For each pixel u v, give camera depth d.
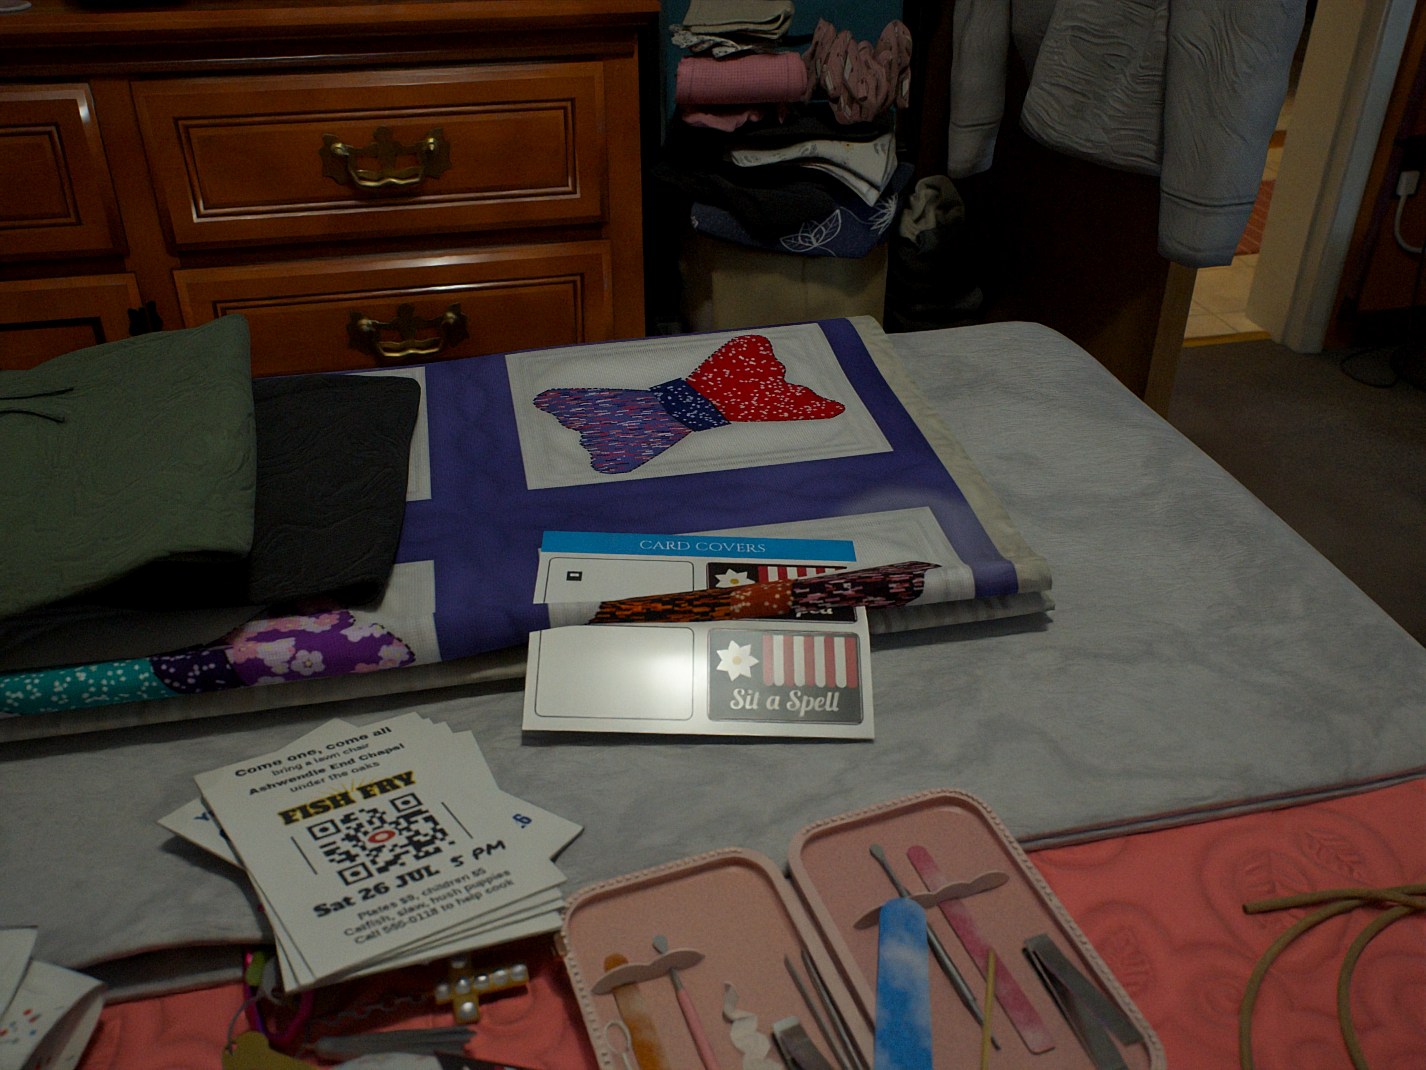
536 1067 0.588
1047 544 0.922
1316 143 2.501
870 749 0.745
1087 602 0.863
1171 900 0.670
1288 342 2.644
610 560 0.820
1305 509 2.114
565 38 1.506
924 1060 0.565
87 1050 0.597
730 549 0.836
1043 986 0.611
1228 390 2.479
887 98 1.545
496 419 1.003
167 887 0.648
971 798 0.693
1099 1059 0.580
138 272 1.541
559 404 1.022
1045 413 1.073
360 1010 0.614
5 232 1.472
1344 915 0.661
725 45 1.486
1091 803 0.709
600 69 1.530
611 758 0.738
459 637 0.753
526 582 0.816
